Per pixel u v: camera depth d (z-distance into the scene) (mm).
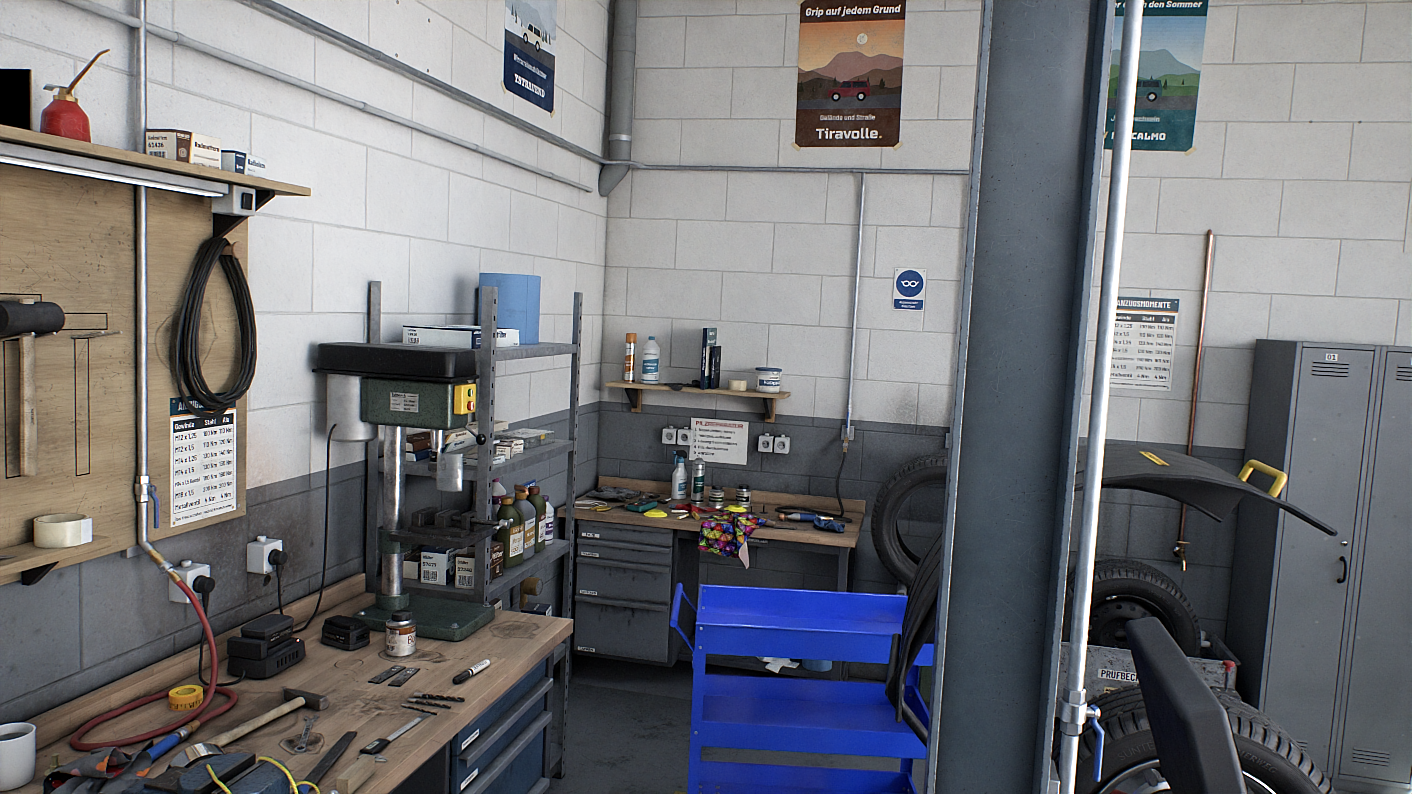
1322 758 3887
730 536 4284
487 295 2821
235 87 2320
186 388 2210
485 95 3568
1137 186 4359
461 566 2959
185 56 2162
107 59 1963
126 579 2102
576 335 3549
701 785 3399
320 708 2103
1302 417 3808
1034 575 1186
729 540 4284
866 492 4749
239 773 1528
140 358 2056
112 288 1992
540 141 4078
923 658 2970
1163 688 1433
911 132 4567
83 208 1912
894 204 4611
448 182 3347
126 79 2012
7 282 1767
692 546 4715
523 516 3263
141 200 2026
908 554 4441
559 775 3685
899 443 4693
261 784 1471
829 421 4764
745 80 4729
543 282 4213
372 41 2852
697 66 4779
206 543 2331
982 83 1093
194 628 2311
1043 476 1174
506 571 3169
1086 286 1084
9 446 1793
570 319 4555
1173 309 4360
